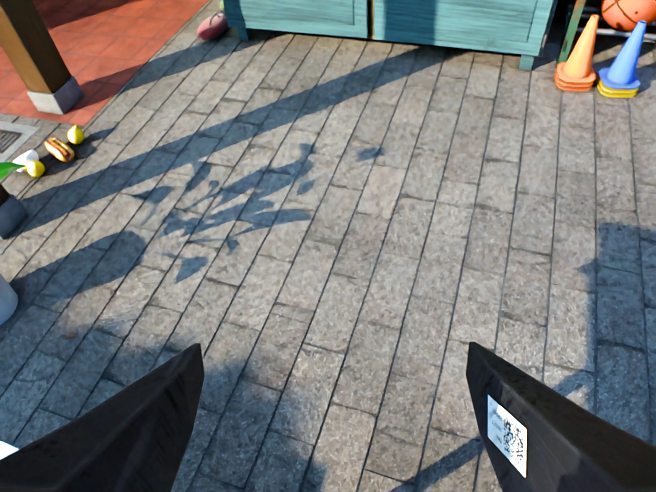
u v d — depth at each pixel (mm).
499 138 1739
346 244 1496
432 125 1816
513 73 1981
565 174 1602
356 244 1492
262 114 1949
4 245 1622
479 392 113
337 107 1934
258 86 2082
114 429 84
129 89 2156
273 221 1585
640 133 1696
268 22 2161
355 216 1563
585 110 1798
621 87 1798
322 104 1956
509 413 98
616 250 1395
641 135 1689
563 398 92
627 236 1423
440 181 1630
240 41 2335
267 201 1641
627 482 68
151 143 1895
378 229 1522
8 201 1615
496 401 103
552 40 2116
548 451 84
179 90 2115
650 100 1805
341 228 1538
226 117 1958
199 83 2134
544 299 1317
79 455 76
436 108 1877
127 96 2122
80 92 2132
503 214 1517
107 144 1917
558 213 1500
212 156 1812
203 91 2091
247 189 1685
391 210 1567
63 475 71
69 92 2075
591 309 1285
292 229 1553
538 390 95
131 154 1864
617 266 1361
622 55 1753
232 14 2188
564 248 1416
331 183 1668
